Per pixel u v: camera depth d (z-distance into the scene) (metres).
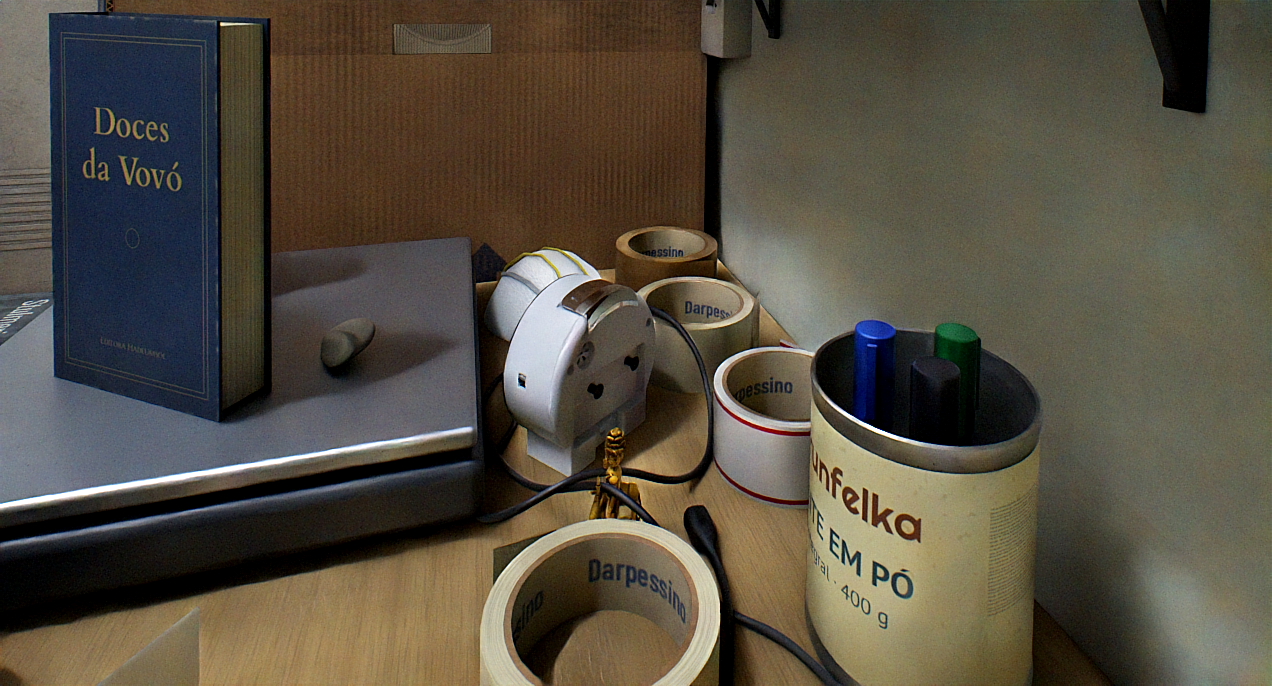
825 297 0.629
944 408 0.297
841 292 0.603
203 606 0.338
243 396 0.403
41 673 0.304
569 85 0.805
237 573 0.358
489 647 0.282
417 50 1.014
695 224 0.858
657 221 0.843
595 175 0.818
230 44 0.389
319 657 0.314
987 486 0.281
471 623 0.332
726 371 0.466
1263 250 0.286
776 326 0.631
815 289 0.647
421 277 0.581
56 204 0.422
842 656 0.303
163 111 0.392
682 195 0.851
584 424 0.450
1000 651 0.286
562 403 0.422
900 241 0.522
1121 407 0.347
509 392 0.442
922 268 0.497
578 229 0.814
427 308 0.526
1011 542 0.286
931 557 0.281
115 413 0.392
